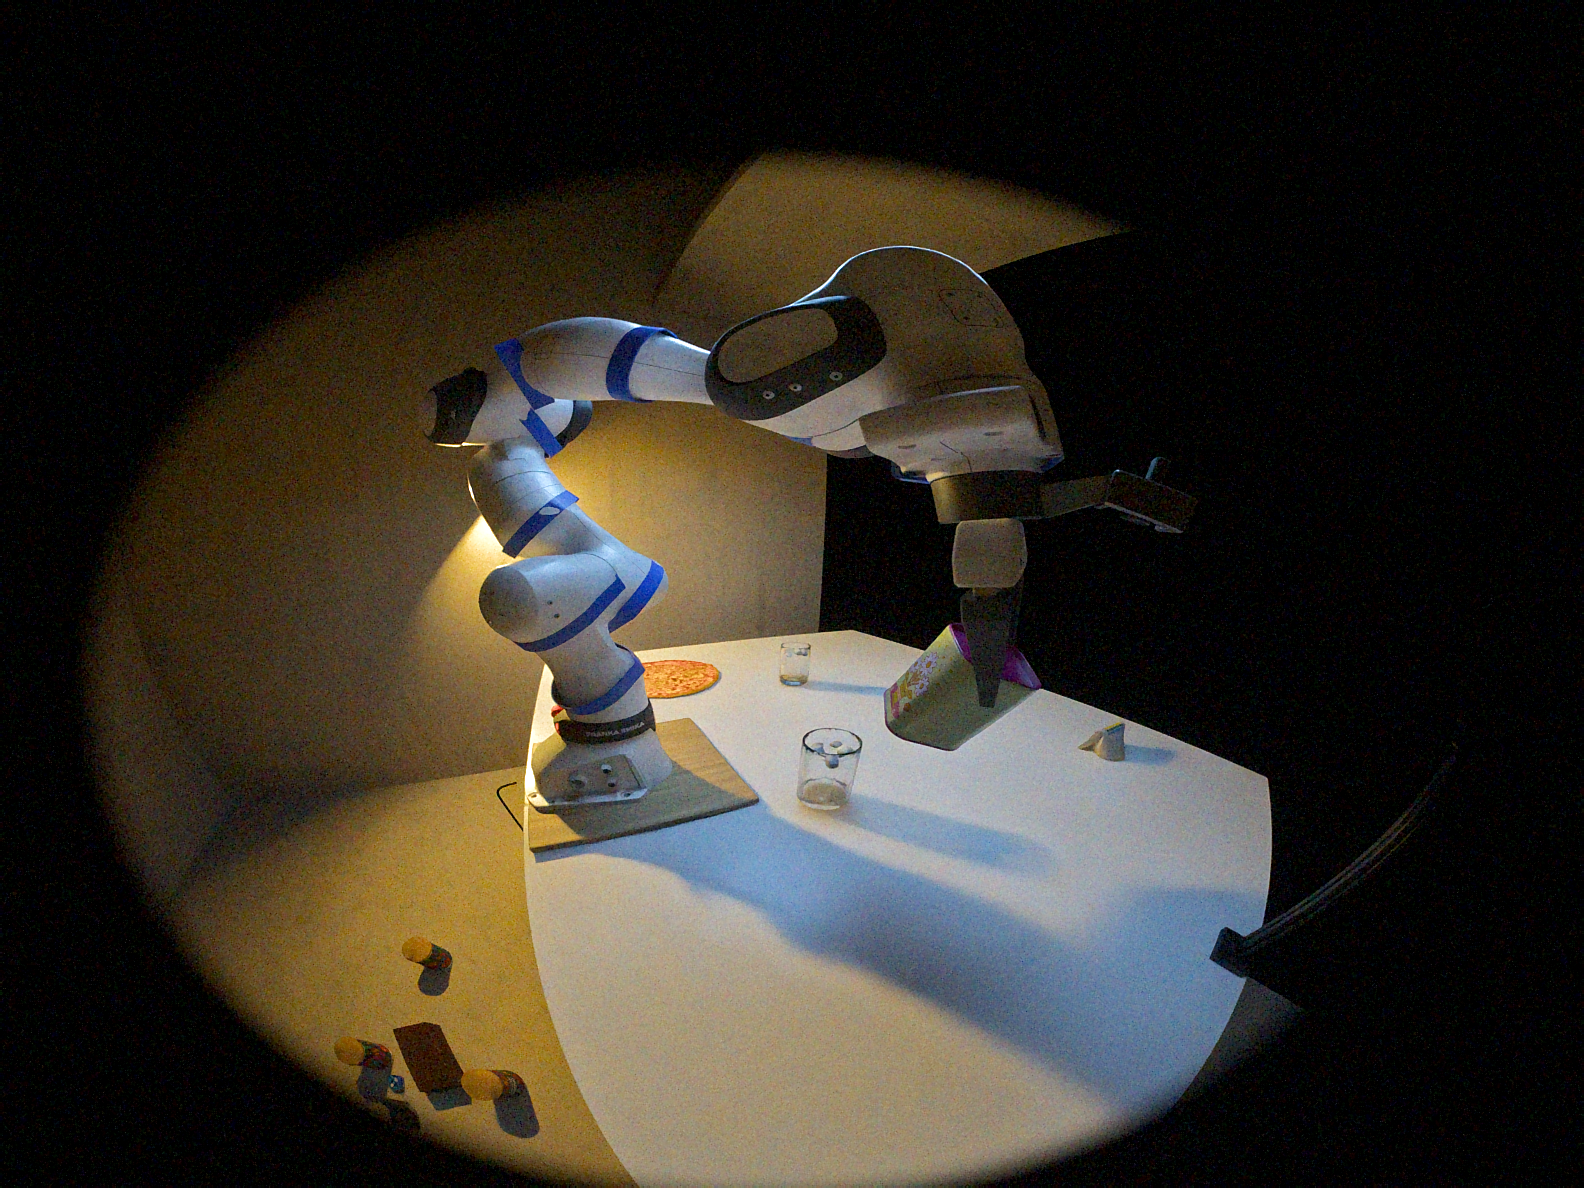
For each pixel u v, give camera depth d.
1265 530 0.343
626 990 0.187
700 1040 0.145
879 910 0.288
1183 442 0.412
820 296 0.087
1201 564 0.533
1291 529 0.279
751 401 0.141
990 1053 0.108
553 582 0.288
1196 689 0.619
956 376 0.094
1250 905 0.141
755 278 0.631
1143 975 0.132
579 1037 0.129
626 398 0.219
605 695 0.390
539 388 0.197
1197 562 0.540
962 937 0.241
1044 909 0.255
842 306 0.081
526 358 0.159
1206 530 0.485
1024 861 0.330
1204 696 0.600
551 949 0.217
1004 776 0.510
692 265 0.513
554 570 0.292
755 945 0.250
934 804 0.456
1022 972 0.185
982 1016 0.148
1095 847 0.328
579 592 0.312
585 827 0.385
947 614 1.360
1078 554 0.841
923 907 0.286
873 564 1.638
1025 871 0.314
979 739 0.634
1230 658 0.522
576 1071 0.094
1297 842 0.290
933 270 0.054
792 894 0.314
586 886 0.304
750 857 0.368
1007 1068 0.087
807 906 0.298
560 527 0.344
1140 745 0.565
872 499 1.502
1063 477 0.772
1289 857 0.295
